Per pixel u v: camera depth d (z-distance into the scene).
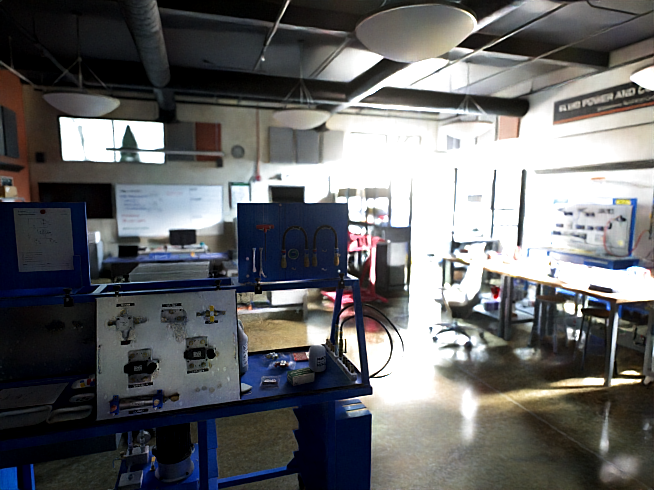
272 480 2.692
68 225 1.850
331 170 11.100
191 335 1.819
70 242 1.860
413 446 3.068
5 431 1.603
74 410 1.764
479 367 4.505
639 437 3.200
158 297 1.802
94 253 9.116
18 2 5.299
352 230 10.880
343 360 2.206
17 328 1.963
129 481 1.921
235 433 3.224
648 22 5.795
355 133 11.231
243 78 6.887
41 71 7.407
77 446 1.853
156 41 4.773
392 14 2.906
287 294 6.014
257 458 2.917
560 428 3.319
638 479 2.721
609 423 3.397
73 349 2.083
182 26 6.019
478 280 5.203
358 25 3.152
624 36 6.300
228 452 2.984
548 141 8.239
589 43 6.592
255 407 1.844
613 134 6.964
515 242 9.175
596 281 4.704
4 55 7.216
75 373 2.124
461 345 5.174
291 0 5.204
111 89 8.870
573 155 7.709
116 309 1.747
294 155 10.748
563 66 7.747
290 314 6.498
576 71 7.593
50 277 1.853
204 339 1.806
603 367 4.523
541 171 8.358
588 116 7.364
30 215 1.801
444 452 2.998
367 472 2.068
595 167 7.233
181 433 1.967
